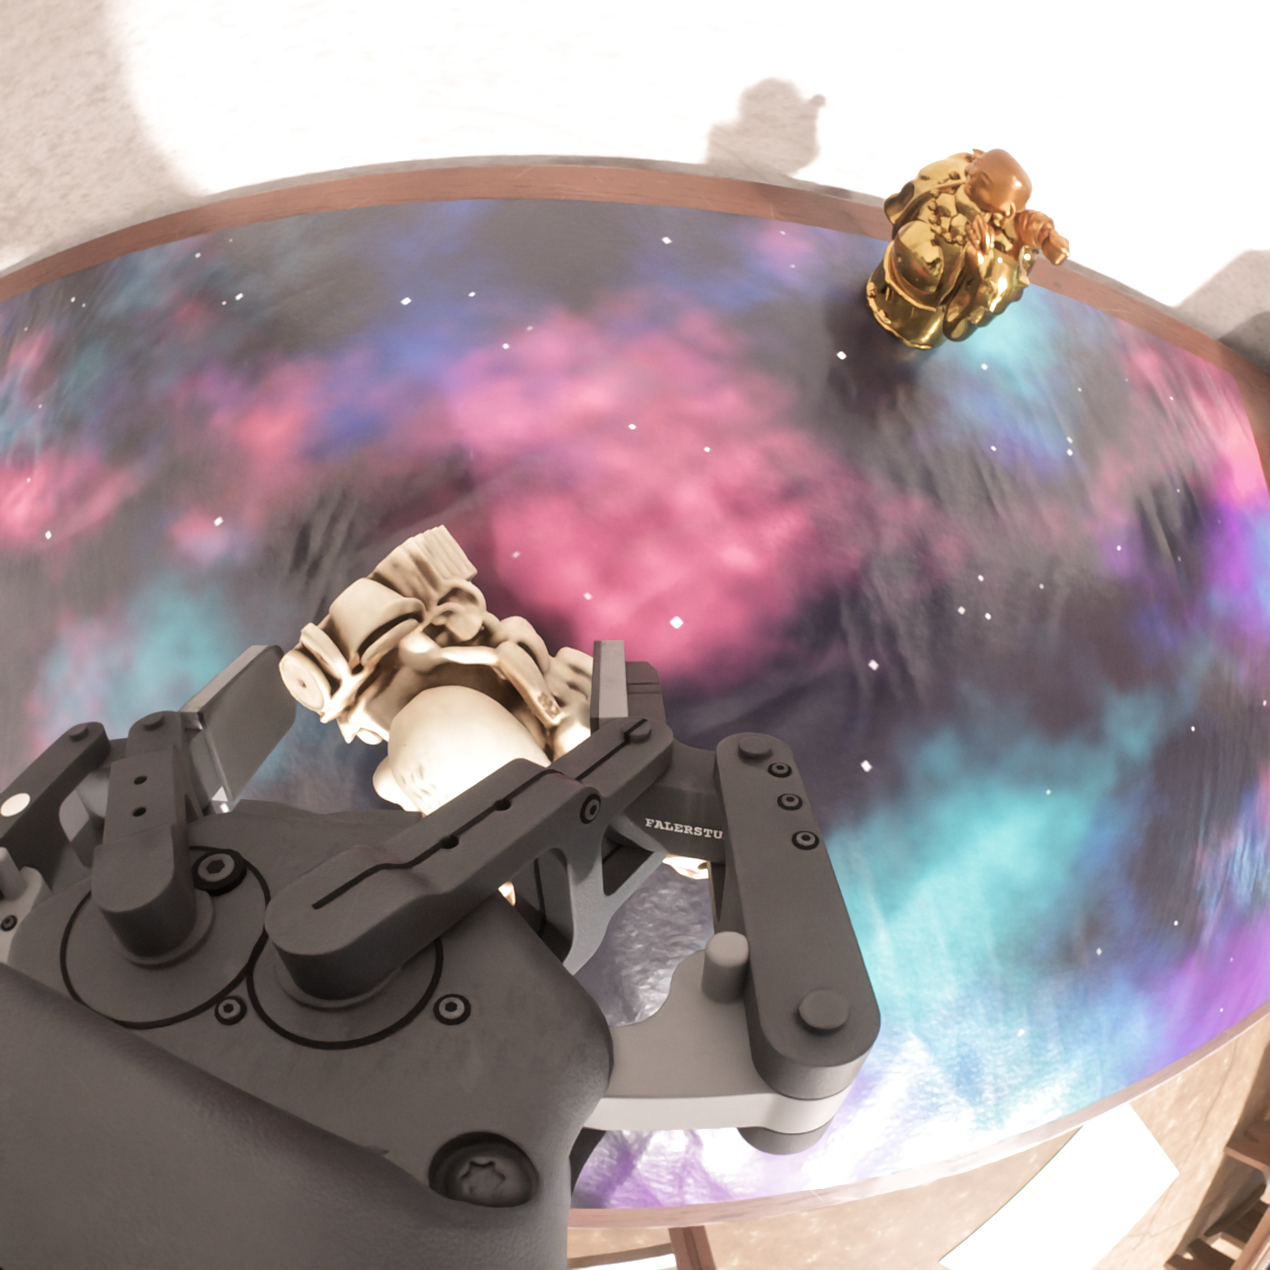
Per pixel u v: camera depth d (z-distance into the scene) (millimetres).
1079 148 186
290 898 55
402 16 154
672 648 190
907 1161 163
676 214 221
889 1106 168
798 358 213
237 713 118
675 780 97
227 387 194
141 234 207
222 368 196
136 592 179
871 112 203
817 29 163
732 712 188
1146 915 186
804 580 198
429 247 211
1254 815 199
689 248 218
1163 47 107
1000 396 219
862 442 208
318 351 199
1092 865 188
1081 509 214
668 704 187
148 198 217
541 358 204
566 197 220
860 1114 167
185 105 167
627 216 219
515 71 192
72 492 182
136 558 181
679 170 253
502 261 211
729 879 76
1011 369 222
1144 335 240
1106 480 218
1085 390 226
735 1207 158
